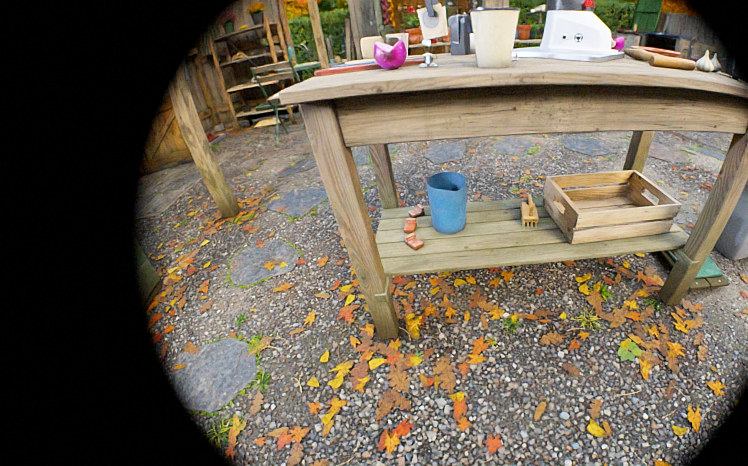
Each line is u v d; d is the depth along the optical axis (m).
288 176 2.187
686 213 1.544
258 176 2.232
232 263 1.343
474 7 3.826
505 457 0.689
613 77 0.506
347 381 0.872
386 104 0.552
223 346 0.957
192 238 1.554
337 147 0.576
